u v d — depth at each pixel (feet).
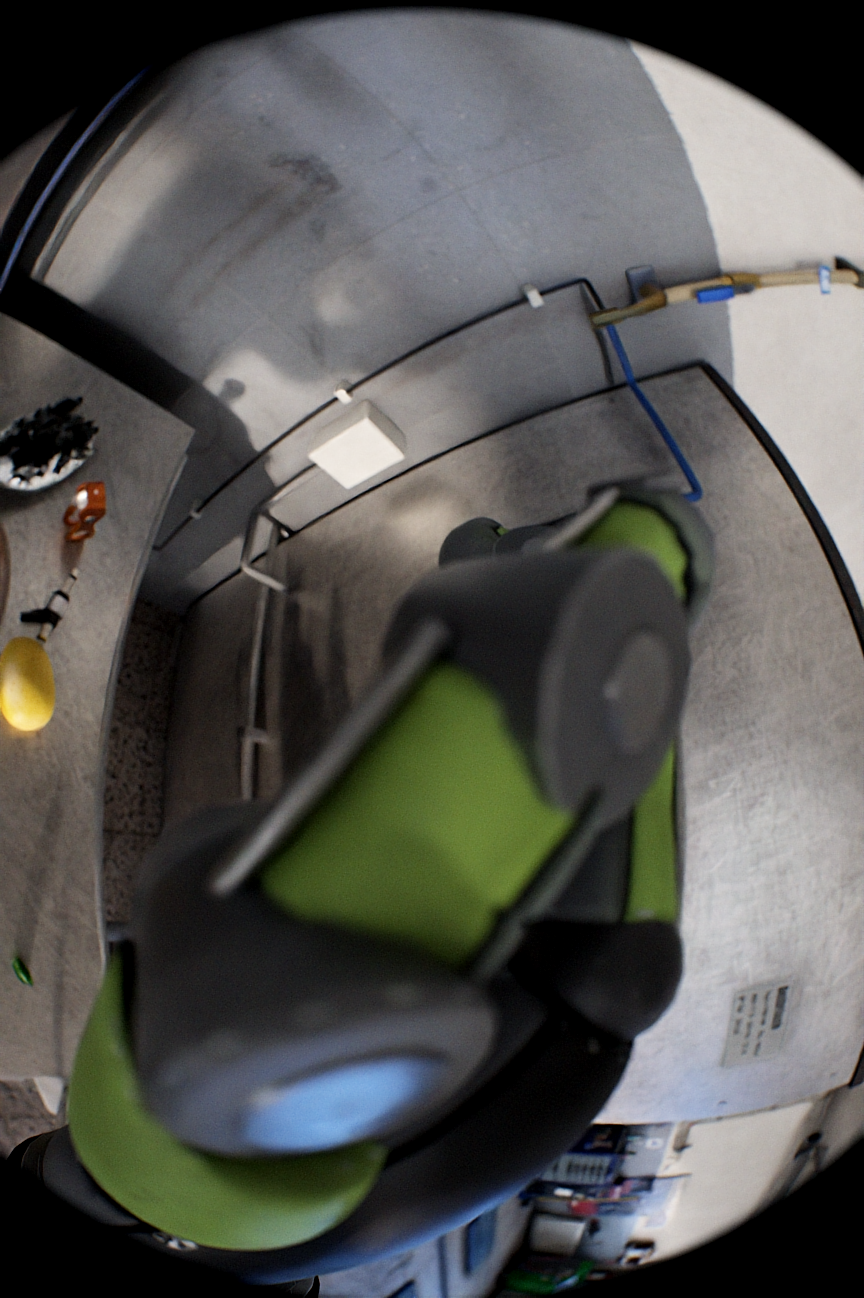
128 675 3.114
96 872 0.792
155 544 2.668
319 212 0.839
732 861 0.897
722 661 1.101
